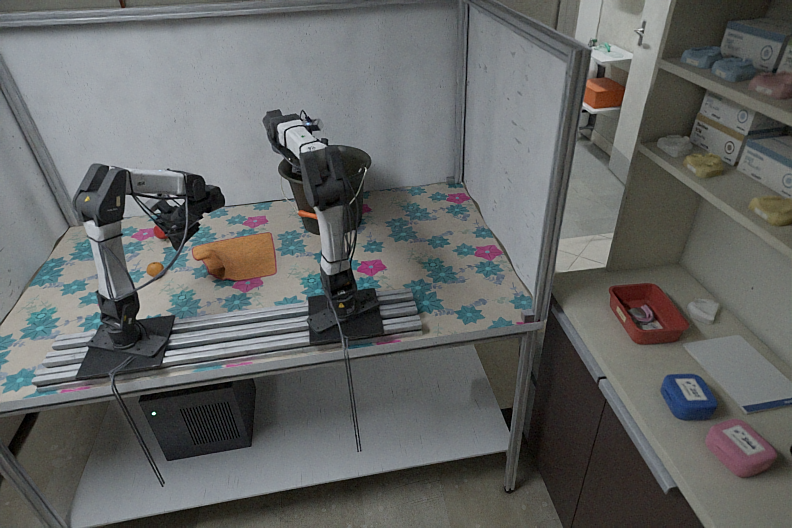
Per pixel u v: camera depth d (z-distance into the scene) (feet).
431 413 6.474
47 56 5.529
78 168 6.221
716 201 3.523
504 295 5.059
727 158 3.919
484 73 5.640
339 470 5.884
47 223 6.092
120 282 4.175
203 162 6.443
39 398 4.267
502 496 6.349
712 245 4.653
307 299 5.130
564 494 5.507
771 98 3.117
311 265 5.608
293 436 6.281
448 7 5.885
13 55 5.472
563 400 5.201
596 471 4.658
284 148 4.536
